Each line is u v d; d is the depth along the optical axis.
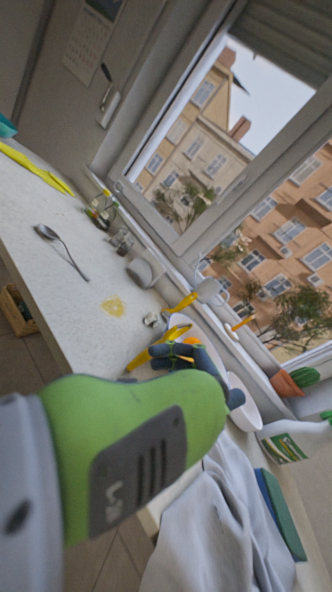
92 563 0.557
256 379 0.489
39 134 0.878
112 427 0.051
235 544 0.175
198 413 0.069
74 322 0.250
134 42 0.594
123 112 0.659
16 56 0.791
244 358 0.499
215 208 0.594
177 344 0.164
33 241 0.303
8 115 0.914
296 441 0.378
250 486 0.272
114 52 0.633
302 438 0.377
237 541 0.175
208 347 0.466
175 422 0.061
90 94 0.703
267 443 0.407
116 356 0.266
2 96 0.854
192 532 0.175
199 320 0.576
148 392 0.067
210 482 0.222
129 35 0.600
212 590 0.158
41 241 0.320
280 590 0.189
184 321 0.465
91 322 0.275
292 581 0.209
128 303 0.408
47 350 0.906
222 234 0.612
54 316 0.231
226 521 0.189
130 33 0.597
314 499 0.471
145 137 0.699
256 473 0.315
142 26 0.575
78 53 0.706
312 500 0.473
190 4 0.541
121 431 0.051
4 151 0.447
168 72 0.645
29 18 0.739
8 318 0.853
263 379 0.490
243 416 0.368
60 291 0.270
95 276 0.379
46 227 0.354
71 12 0.710
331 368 0.504
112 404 0.055
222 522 0.189
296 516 0.335
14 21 0.723
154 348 0.157
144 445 0.052
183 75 0.606
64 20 0.731
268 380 0.539
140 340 0.343
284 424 0.405
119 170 0.764
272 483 0.304
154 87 0.659
